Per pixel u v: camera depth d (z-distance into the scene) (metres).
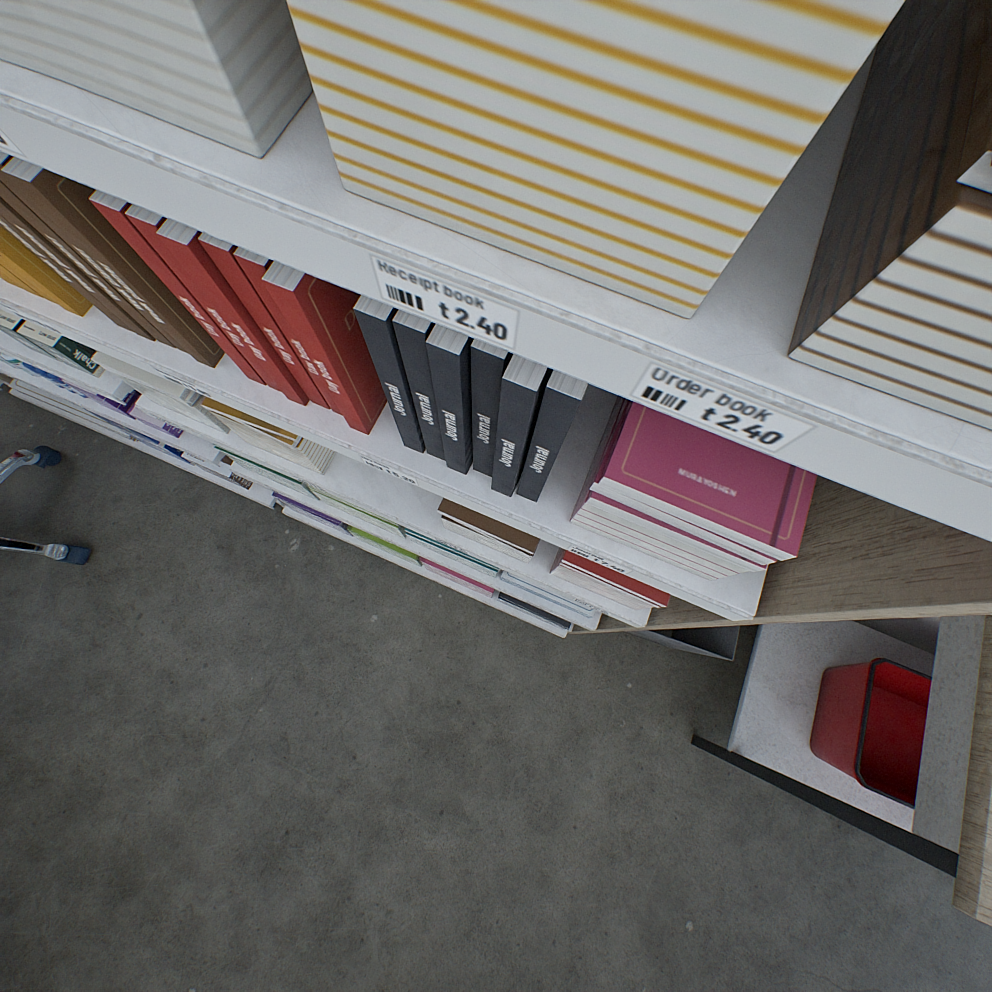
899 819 1.185
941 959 1.292
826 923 1.307
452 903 1.291
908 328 0.144
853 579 0.366
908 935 1.305
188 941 1.254
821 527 0.432
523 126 0.137
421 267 0.183
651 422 0.358
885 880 1.339
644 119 0.123
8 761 1.357
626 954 1.272
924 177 0.131
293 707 1.416
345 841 1.324
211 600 1.495
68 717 1.392
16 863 1.291
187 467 1.470
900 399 0.170
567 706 1.440
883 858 1.354
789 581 0.446
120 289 0.413
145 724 1.392
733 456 0.352
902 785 1.203
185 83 0.173
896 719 1.247
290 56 0.185
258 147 0.188
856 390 0.171
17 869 1.287
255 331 0.374
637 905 1.303
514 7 0.113
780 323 0.178
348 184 0.184
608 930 1.285
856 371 0.166
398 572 1.538
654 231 0.149
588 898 1.304
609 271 0.171
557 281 0.180
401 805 1.352
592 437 0.490
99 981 1.226
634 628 0.861
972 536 0.287
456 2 0.117
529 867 1.320
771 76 0.105
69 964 1.234
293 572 1.527
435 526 0.766
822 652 1.291
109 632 1.460
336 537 1.453
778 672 1.273
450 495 0.483
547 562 0.755
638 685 1.462
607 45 0.112
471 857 1.322
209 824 1.326
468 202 0.169
